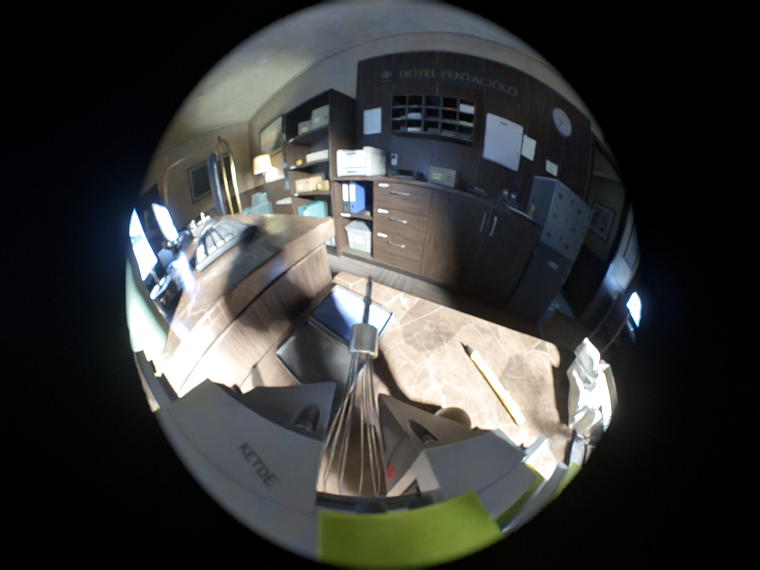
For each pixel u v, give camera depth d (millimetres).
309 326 200
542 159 615
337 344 183
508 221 845
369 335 102
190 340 57
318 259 237
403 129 1113
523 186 888
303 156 1547
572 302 1284
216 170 702
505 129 648
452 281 1350
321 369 157
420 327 212
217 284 110
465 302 1373
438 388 147
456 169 1153
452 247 1185
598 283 597
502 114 605
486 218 928
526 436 75
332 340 187
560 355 138
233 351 112
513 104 469
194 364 58
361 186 1451
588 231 850
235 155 1662
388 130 1175
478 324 214
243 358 127
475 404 127
